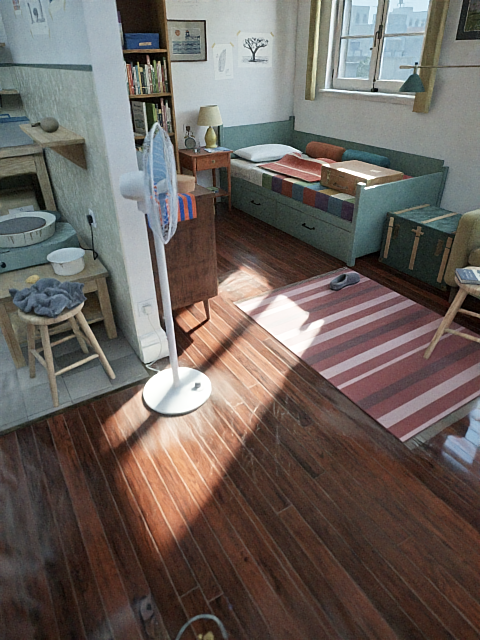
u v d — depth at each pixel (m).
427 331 2.445
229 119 4.321
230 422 1.879
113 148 1.700
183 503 1.543
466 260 2.498
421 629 1.190
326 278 3.037
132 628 1.206
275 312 2.653
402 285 2.940
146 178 1.471
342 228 3.160
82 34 1.526
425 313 2.612
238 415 1.915
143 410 1.952
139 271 2.008
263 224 4.029
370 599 1.259
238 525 1.467
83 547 1.409
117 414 1.933
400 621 1.208
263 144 4.590
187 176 2.228
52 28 1.874
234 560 1.365
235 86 4.197
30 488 1.607
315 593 1.277
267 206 3.931
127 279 1.994
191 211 2.165
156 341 2.220
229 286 2.972
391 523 1.462
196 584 1.305
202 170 4.419
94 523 1.482
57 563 1.366
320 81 4.194
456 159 3.242
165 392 2.005
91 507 1.535
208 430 1.841
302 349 2.319
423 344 2.338
